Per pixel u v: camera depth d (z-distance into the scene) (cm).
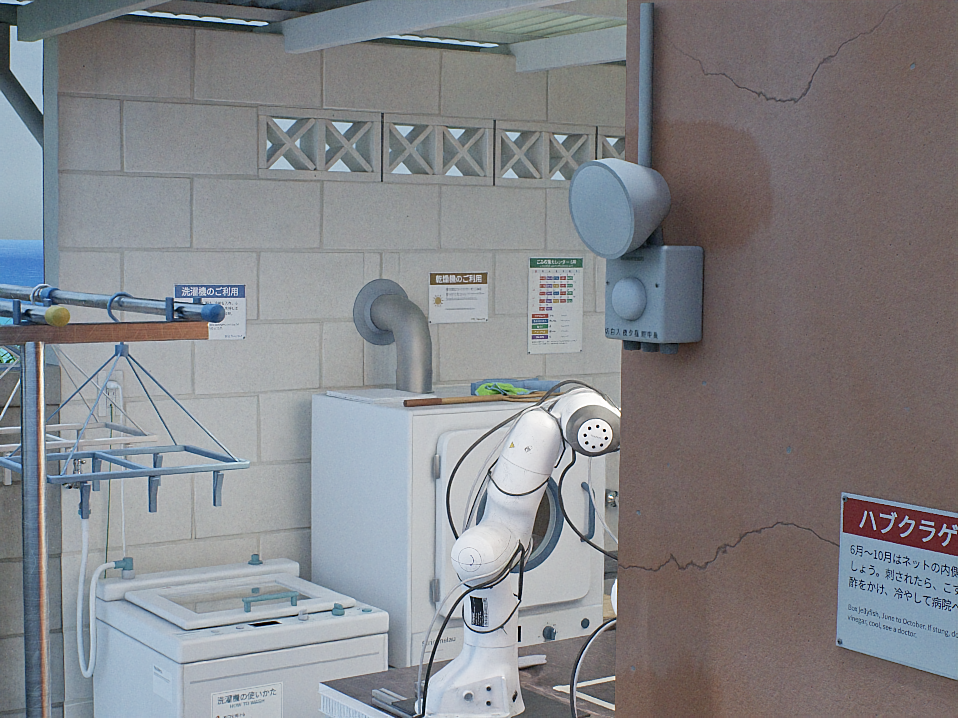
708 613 172.9
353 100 451.8
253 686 375.7
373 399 416.6
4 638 404.3
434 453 404.4
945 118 144.2
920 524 147.9
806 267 159.2
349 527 426.0
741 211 166.6
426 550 405.0
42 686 241.4
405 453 401.1
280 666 379.6
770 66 162.3
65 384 408.7
